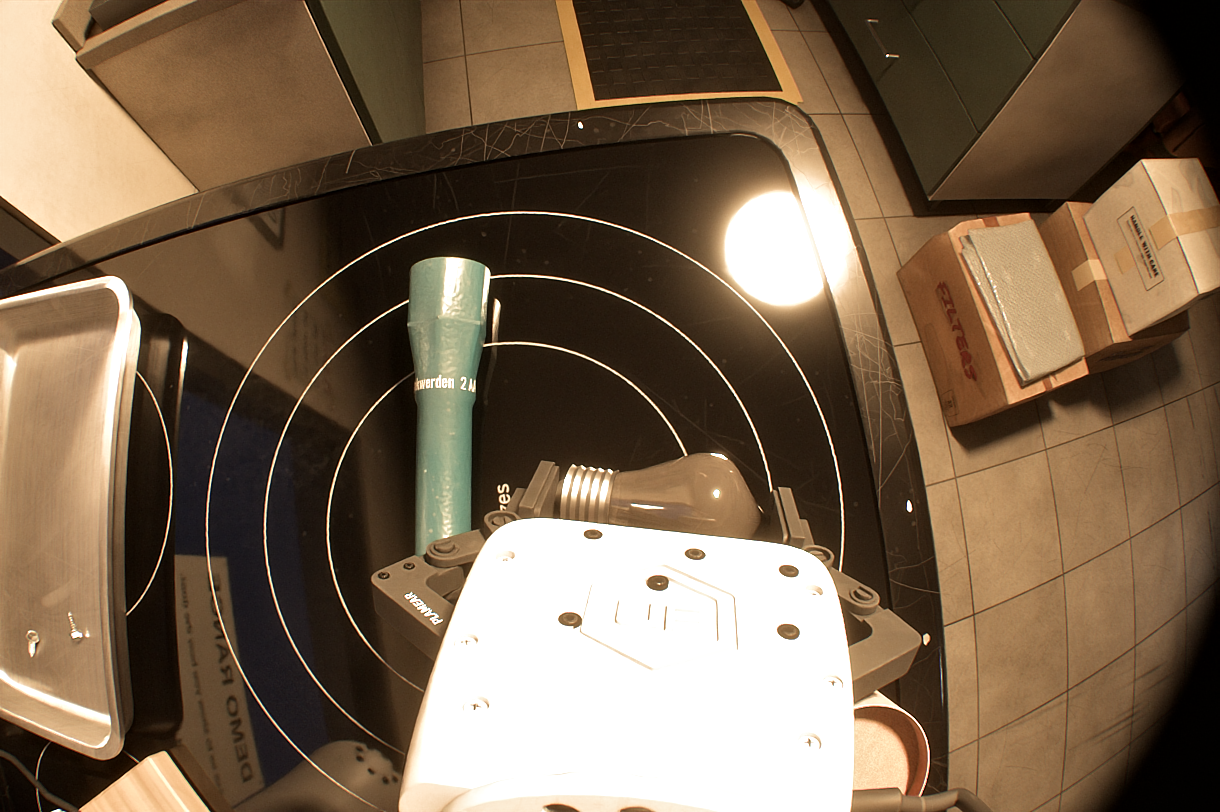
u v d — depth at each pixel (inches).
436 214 11.90
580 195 11.85
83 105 23.62
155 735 9.46
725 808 3.21
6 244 19.14
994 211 55.58
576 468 9.78
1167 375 49.26
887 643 6.16
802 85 60.31
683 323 11.09
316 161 12.41
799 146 11.90
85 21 21.86
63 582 10.18
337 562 10.31
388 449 10.78
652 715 4.36
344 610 10.08
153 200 31.25
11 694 9.18
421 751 4.16
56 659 9.72
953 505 48.26
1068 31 26.77
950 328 47.06
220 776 9.25
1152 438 47.60
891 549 9.77
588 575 6.17
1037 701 42.11
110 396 10.08
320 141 35.47
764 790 3.66
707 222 11.58
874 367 10.63
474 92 61.55
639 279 11.34
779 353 10.86
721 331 11.01
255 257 11.93
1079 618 43.78
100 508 9.53
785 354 10.85
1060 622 44.00
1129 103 32.98
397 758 9.36
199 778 9.23
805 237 11.42
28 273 12.36
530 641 5.23
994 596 45.65
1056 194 50.48
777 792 3.64
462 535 8.20
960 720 42.83
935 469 49.24
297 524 10.50
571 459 10.58
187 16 22.78
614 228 11.63
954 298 45.39
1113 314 37.52
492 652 5.11
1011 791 39.69
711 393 10.74
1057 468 48.11
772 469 10.35
